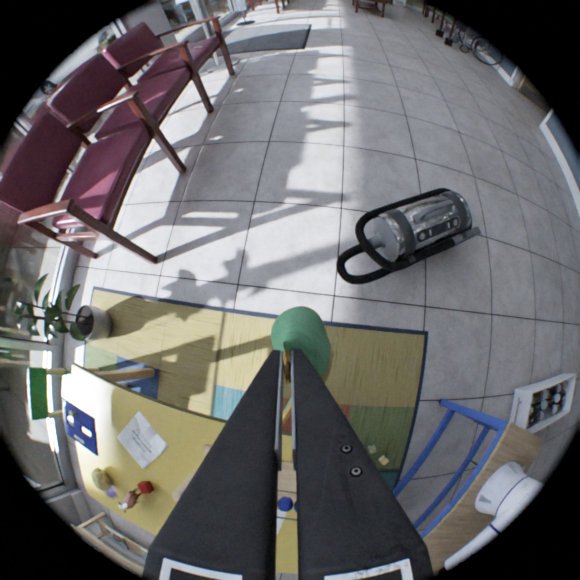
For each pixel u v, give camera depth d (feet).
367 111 4.307
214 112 4.663
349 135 4.179
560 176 3.638
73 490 2.887
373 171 3.968
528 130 4.058
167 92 3.008
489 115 4.195
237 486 0.167
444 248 3.024
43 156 2.115
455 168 3.875
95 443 1.488
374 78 4.597
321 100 4.464
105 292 3.967
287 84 4.693
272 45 5.338
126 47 2.527
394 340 3.385
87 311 3.372
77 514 2.471
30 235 4.803
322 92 4.532
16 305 1.723
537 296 3.208
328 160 4.081
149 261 3.770
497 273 3.408
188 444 1.792
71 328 2.820
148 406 1.884
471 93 4.426
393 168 3.955
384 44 5.148
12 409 3.704
